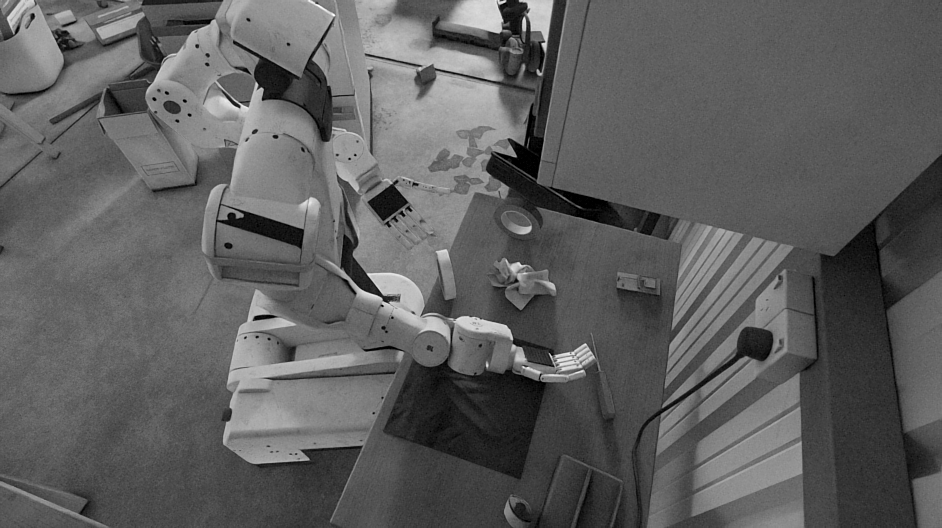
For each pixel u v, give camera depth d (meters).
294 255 0.671
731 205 0.557
